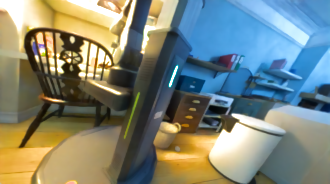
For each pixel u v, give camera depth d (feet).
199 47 4.694
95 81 1.442
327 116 2.229
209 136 4.410
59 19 3.150
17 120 2.816
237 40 5.131
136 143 1.132
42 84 2.067
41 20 2.747
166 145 2.890
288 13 5.345
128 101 1.096
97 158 1.553
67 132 2.862
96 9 2.588
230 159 2.386
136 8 1.362
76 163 1.410
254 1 4.721
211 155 2.867
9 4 2.178
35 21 2.602
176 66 1.074
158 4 3.062
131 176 1.340
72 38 3.375
